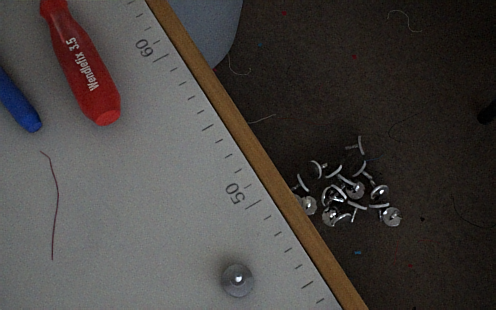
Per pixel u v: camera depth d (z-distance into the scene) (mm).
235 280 375
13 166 406
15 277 385
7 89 409
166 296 383
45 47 430
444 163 1205
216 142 411
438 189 1190
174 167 406
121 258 389
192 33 1076
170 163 407
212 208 399
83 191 401
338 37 1281
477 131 1224
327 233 1164
